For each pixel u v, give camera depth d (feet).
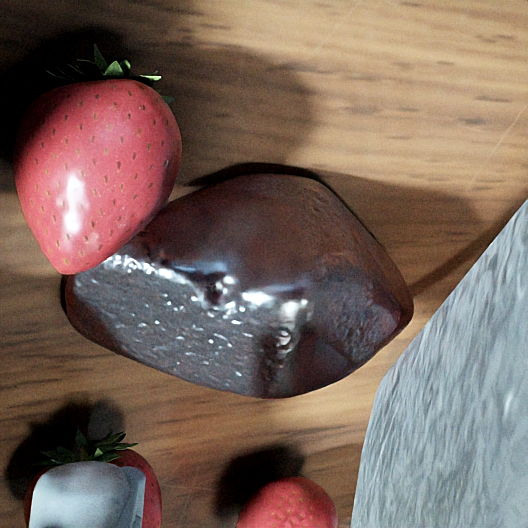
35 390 0.815
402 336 1.012
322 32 0.769
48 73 0.675
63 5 0.657
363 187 0.876
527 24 0.871
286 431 1.000
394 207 0.909
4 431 0.822
